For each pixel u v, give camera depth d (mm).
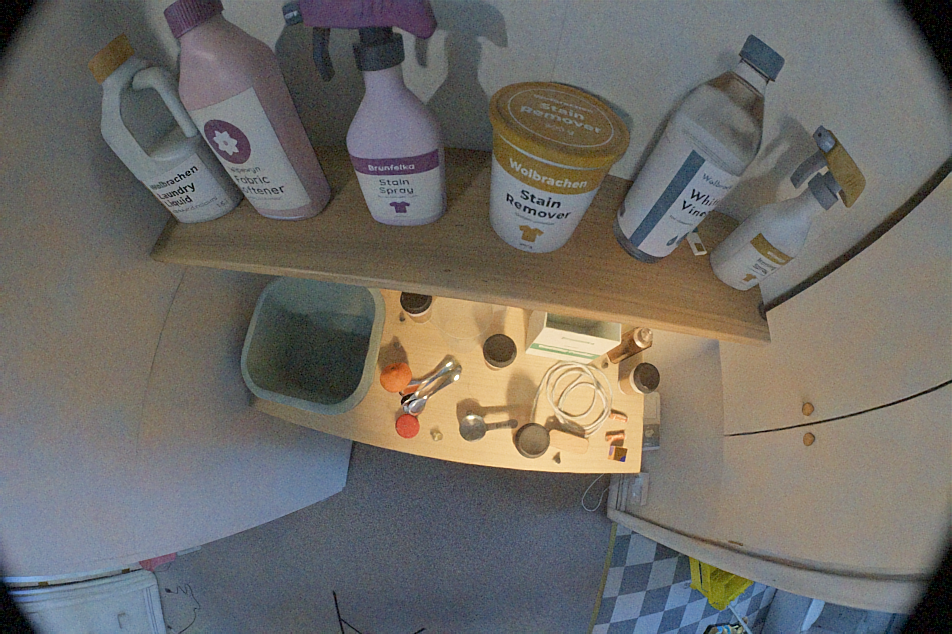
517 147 182
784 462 344
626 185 332
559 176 187
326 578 1092
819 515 201
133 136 145
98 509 148
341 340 658
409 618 1032
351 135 198
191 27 83
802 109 137
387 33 130
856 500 131
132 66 98
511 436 594
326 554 1149
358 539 1199
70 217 134
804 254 325
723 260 265
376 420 600
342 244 287
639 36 169
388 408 610
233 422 553
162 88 135
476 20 192
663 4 129
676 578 1061
